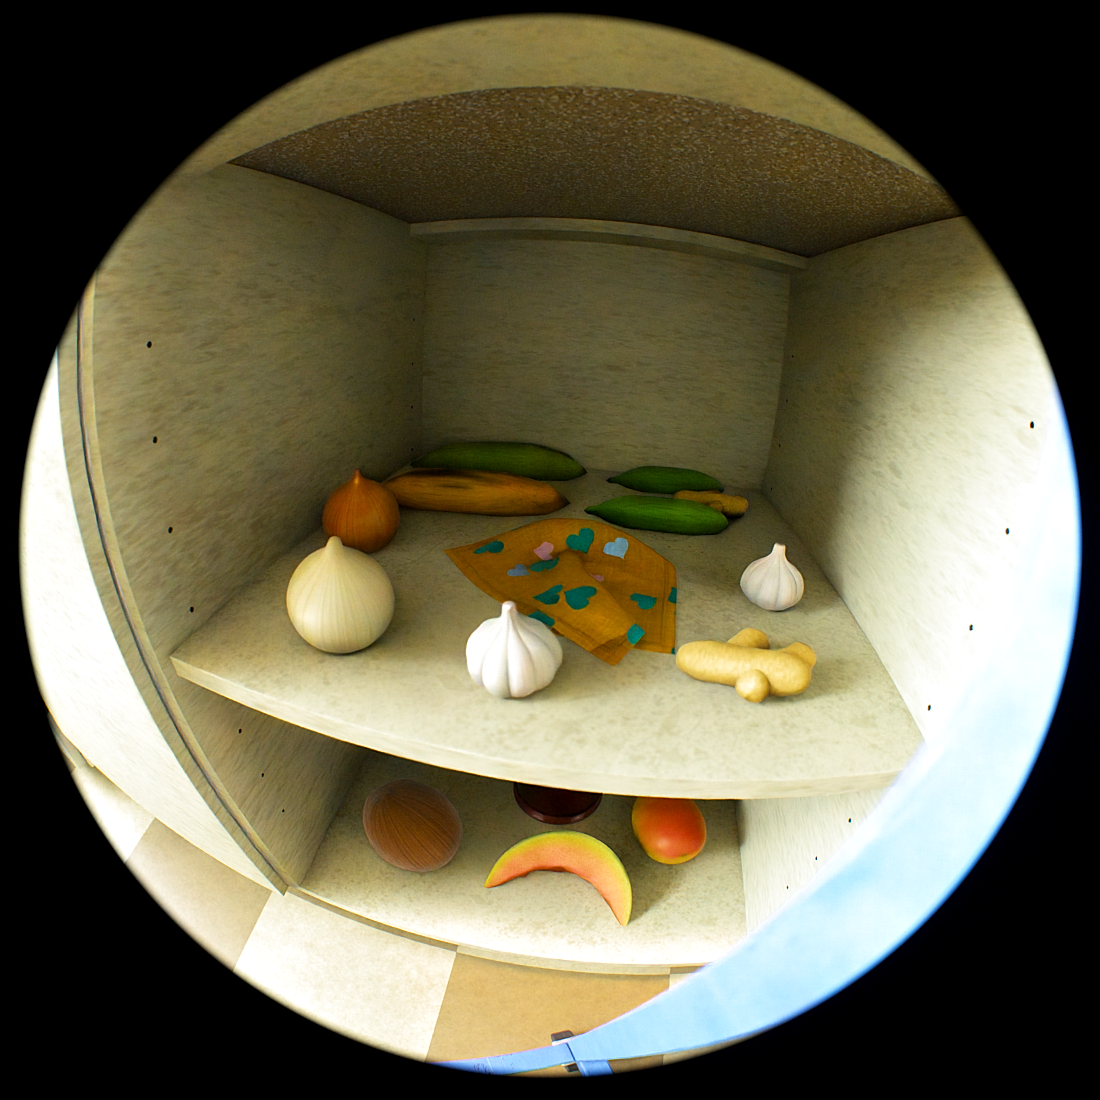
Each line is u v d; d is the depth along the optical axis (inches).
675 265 22.05
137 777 13.25
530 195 15.84
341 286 16.06
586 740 9.47
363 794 21.33
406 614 13.19
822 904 1.98
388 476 24.26
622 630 12.61
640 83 5.28
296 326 13.97
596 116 8.02
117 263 5.57
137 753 11.57
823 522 17.80
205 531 11.36
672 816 18.40
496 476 19.48
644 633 12.54
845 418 15.92
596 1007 15.38
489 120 8.44
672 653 12.27
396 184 13.44
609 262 22.52
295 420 15.30
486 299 24.24
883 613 12.31
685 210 15.63
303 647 11.28
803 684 9.91
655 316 23.47
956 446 8.86
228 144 5.62
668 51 3.97
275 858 14.00
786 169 8.85
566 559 15.62
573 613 13.13
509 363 25.67
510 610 10.34
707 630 13.39
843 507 16.00
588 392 25.80
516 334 24.92
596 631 12.63
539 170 12.64
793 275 20.56
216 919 15.46
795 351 21.28
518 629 10.43
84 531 7.16
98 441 6.77
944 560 9.35
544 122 8.60
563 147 10.38
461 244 22.95
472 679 11.00
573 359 25.13
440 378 26.51
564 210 18.08
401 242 19.89
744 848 18.76
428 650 11.83
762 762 8.79
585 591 13.78
